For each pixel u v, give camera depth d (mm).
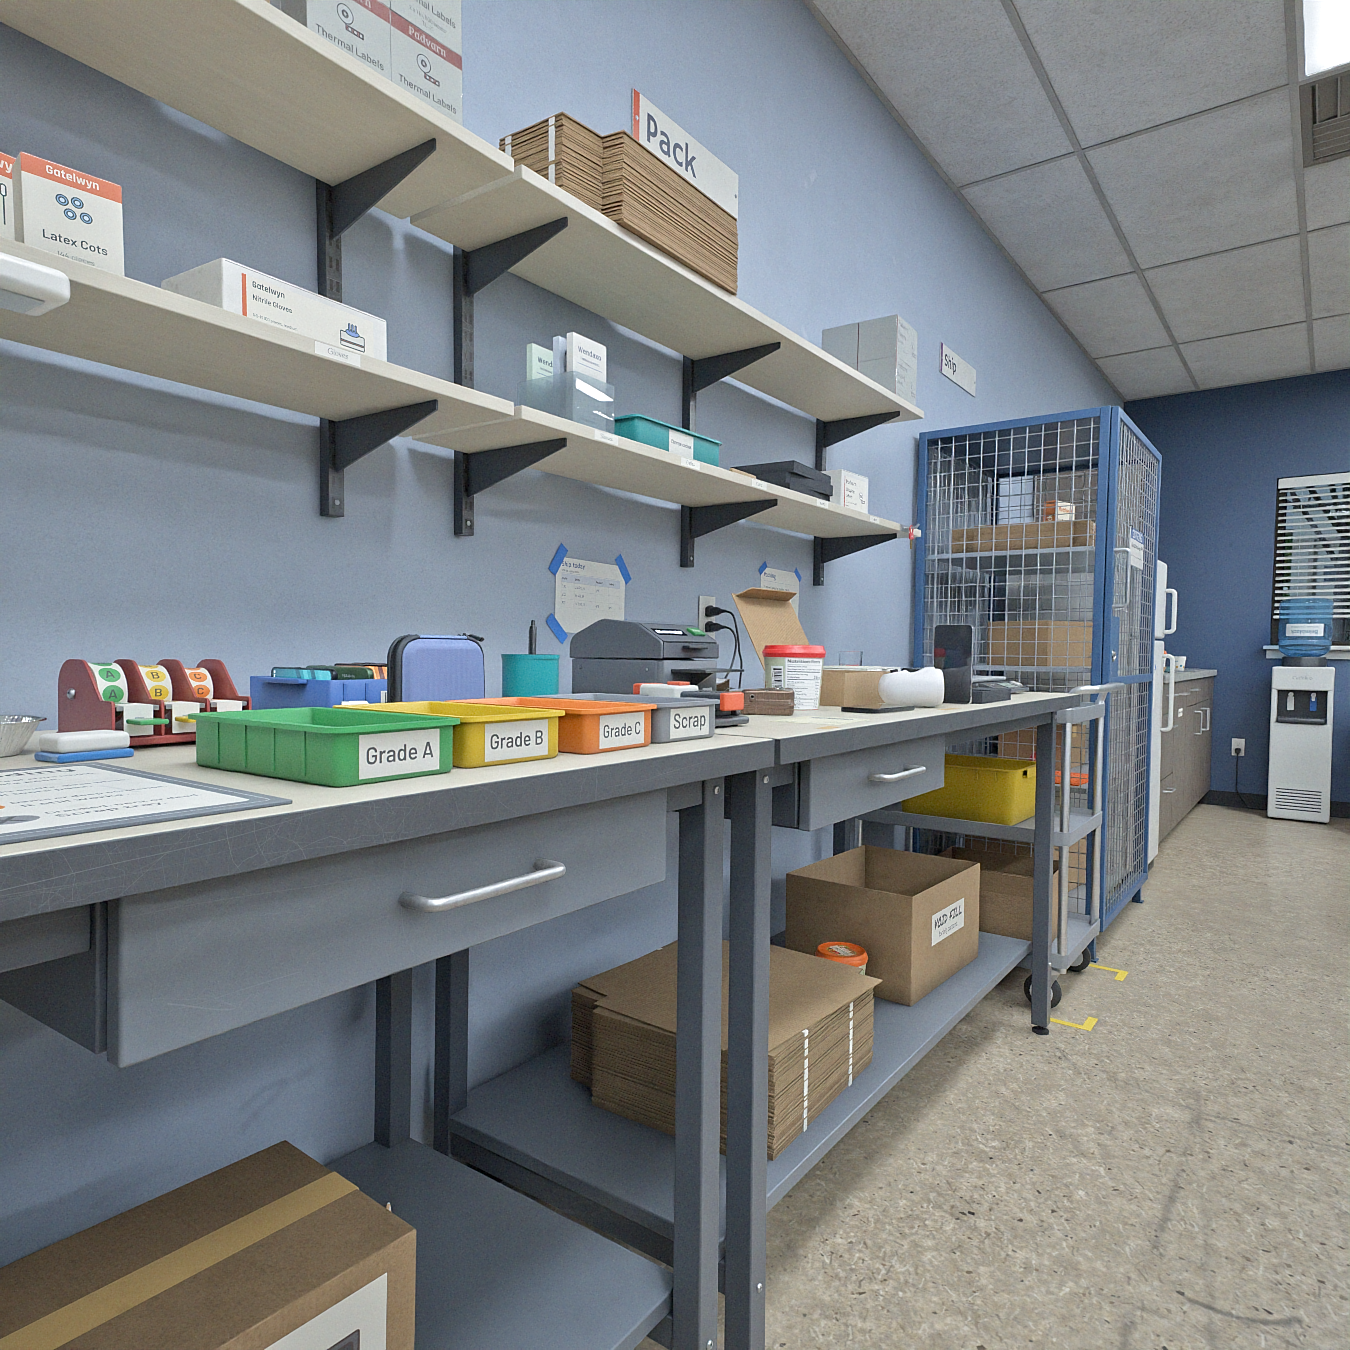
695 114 2120
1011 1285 1457
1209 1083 2149
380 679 1144
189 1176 1247
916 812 2836
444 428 1387
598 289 1700
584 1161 1367
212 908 561
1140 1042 2360
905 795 1486
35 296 662
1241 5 2548
